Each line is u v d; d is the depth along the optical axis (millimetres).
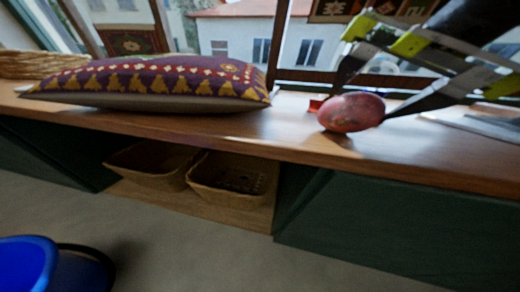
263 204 564
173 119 220
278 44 339
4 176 716
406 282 430
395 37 143
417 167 139
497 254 204
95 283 341
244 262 452
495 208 146
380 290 410
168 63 184
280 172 715
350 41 145
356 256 356
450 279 317
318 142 175
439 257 253
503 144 201
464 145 191
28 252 322
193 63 187
